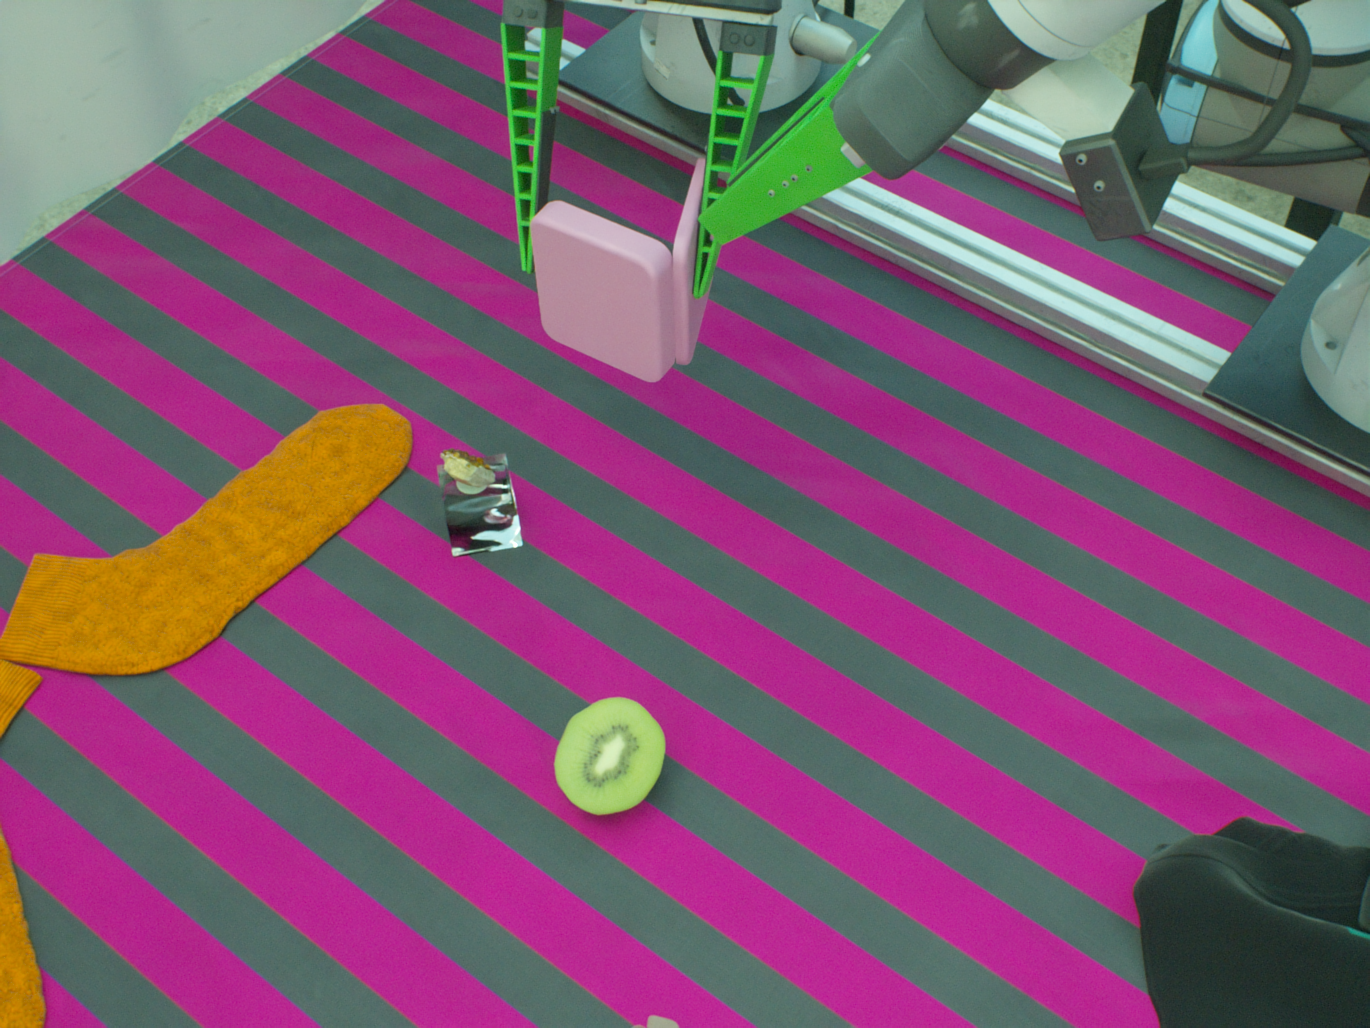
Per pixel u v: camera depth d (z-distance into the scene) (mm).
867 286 1088
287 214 1142
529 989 795
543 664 909
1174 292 1079
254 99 1221
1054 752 870
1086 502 973
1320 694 888
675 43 1123
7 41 1056
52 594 936
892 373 1039
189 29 1178
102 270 1111
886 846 838
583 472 994
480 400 1031
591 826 848
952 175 1154
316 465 990
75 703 899
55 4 1060
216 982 799
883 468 991
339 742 881
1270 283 1071
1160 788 855
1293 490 975
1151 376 1018
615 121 1186
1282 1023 772
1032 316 1051
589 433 1013
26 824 854
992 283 1052
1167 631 915
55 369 1055
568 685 901
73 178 1149
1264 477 982
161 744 882
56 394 1041
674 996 791
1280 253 1057
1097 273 1091
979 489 980
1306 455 979
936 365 1043
